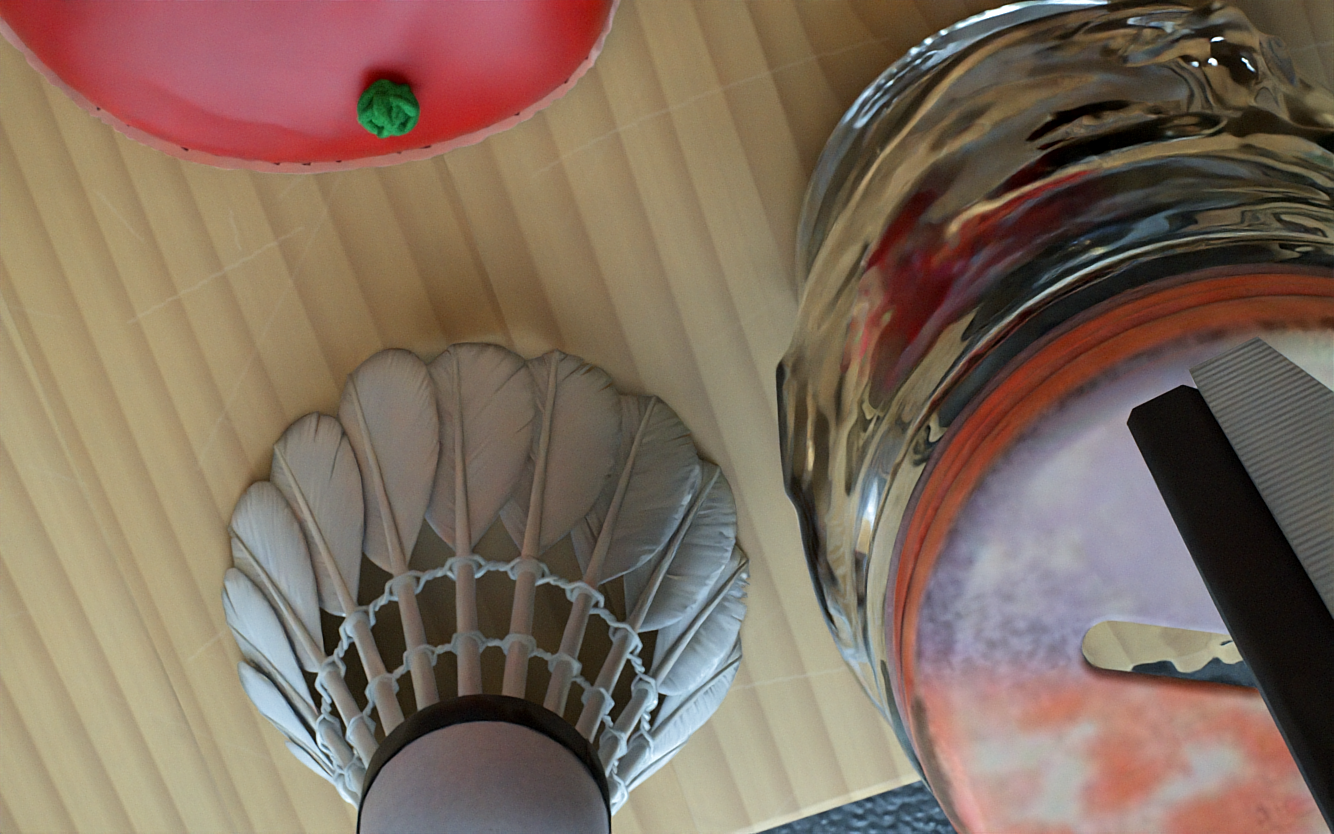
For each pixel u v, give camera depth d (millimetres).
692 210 385
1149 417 80
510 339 390
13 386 389
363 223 384
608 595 403
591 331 390
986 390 279
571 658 353
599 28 366
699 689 391
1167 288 276
